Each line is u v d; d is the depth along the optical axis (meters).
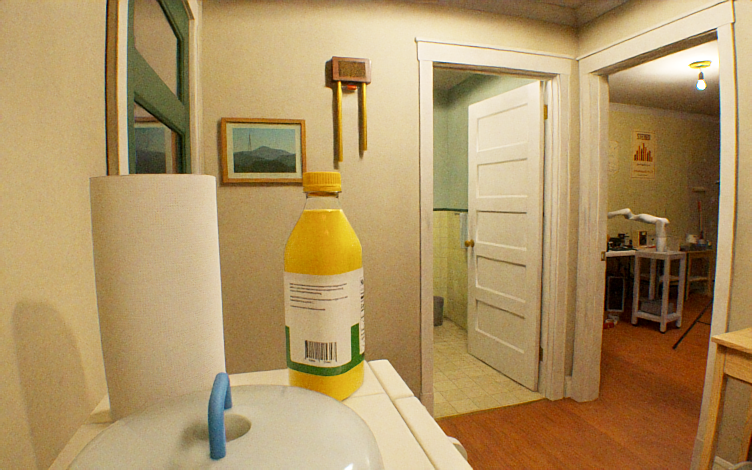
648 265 5.393
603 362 3.259
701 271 5.704
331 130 2.163
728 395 1.679
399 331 2.357
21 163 0.451
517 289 2.928
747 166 1.588
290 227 2.148
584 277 2.567
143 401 0.344
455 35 2.302
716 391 1.426
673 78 3.780
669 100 4.684
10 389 0.403
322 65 2.123
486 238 3.242
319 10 2.095
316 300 0.415
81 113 0.625
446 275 4.593
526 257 2.809
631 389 2.759
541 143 2.649
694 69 3.457
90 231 0.659
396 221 2.299
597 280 2.557
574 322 2.682
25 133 0.459
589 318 2.579
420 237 2.329
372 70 2.194
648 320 4.287
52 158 0.531
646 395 2.655
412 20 2.229
